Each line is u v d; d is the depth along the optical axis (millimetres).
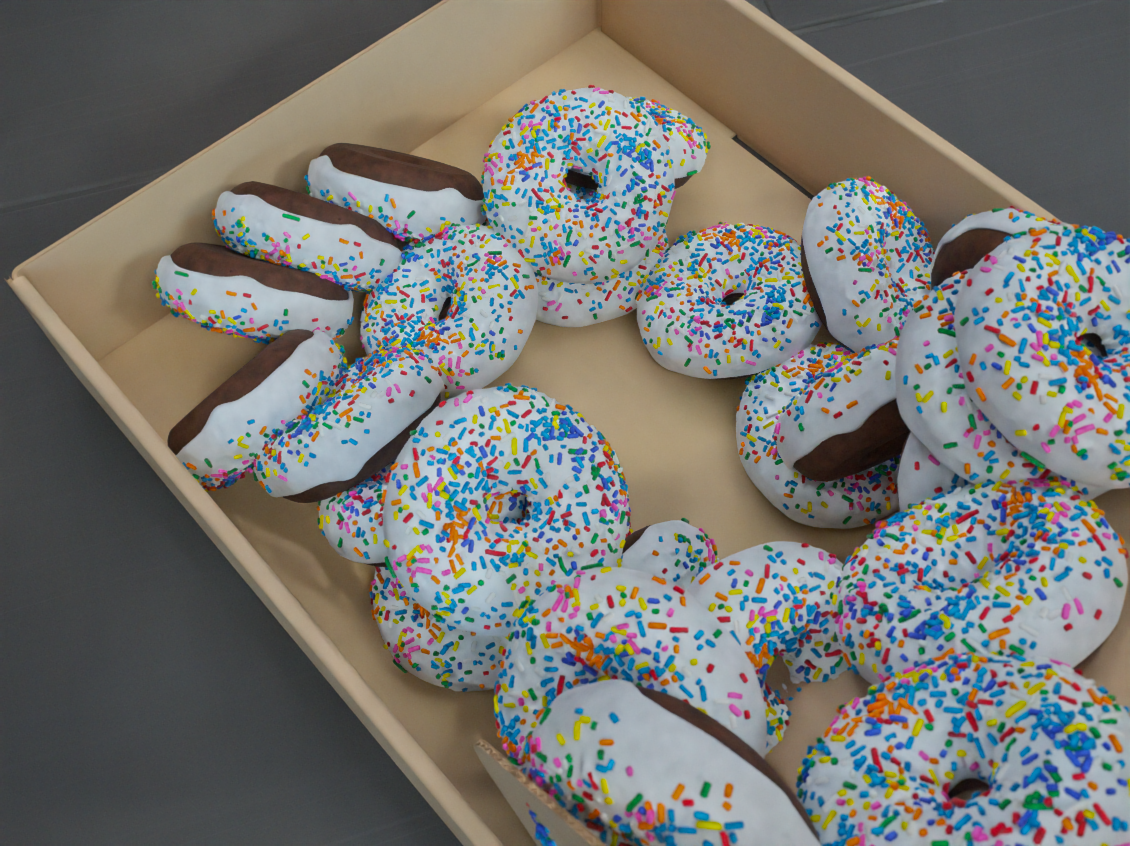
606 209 487
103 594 480
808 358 487
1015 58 612
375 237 496
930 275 505
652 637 312
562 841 280
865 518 466
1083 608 299
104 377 441
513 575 371
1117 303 341
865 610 327
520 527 382
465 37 559
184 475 420
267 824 434
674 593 323
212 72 621
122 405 435
